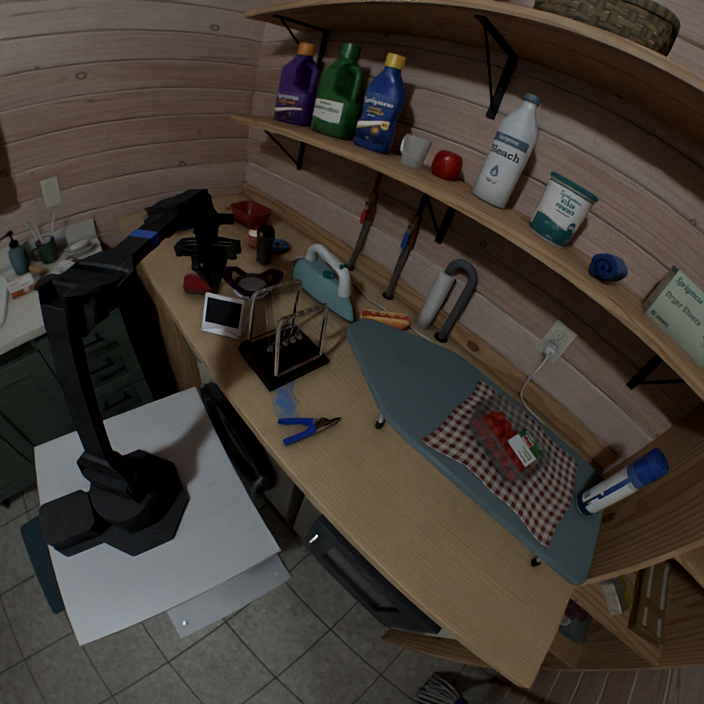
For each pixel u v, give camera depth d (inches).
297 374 26.99
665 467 14.10
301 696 29.08
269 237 36.19
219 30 30.45
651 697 11.27
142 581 14.79
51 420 33.63
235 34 32.53
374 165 24.31
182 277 33.62
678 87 7.71
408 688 32.14
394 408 23.63
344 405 26.77
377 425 25.55
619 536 18.60
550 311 28.00
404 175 22.88
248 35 33.94
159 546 16.88
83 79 22.79
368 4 16.71
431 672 34.46
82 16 16.21
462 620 15.79
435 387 26.30
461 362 29.61
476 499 19.68
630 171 17.13
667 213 16.24
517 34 13.62
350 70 25.19
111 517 14.69
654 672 13.52
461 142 26.71
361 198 38.90
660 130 13.56
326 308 24.84
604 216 20.54
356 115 28.45
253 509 20.90
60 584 12.11
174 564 16.39
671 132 12.95
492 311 32.91
